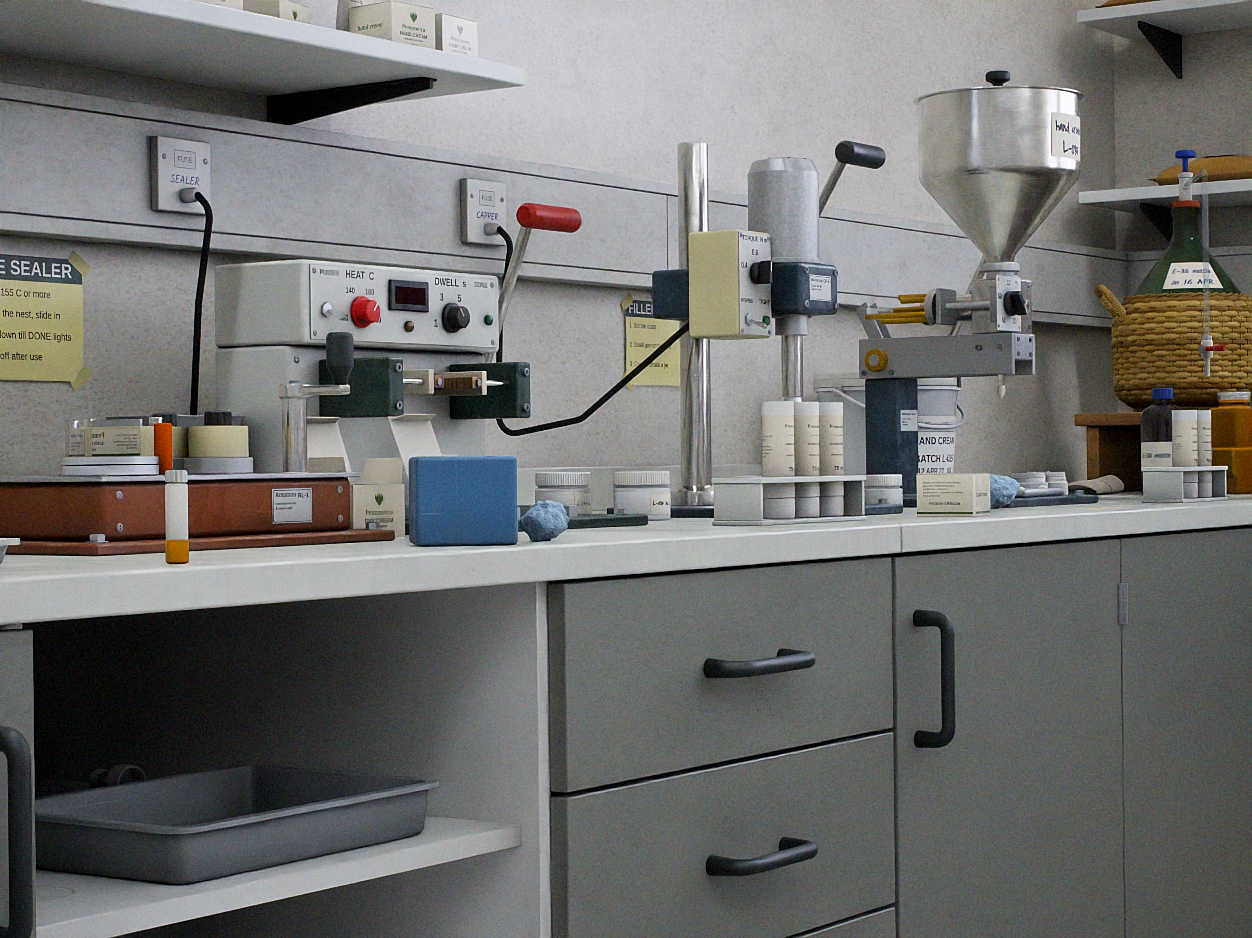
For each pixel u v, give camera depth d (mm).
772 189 2903
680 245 3009
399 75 2700
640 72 3472
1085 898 2921
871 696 2501
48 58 2560
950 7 4248
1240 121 4664
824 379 3678
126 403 2661
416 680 2150
